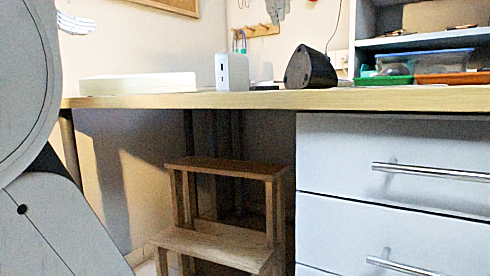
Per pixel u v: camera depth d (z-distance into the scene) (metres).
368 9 1.147
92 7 1.074
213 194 1.573
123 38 1.188
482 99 0.312
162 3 1.314
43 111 0.177
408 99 0.350
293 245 1.464
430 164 0.378
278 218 1.019
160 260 1.064
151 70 1.315
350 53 1.032
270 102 0.452
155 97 0.591
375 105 0.371
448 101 0.329
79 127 1.074
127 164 1.255
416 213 0.398
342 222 0.458
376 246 0.435
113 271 0.279
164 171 1.428
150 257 1.388
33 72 0.171
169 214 1.478
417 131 0.379
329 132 0.443
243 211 1.800
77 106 0.761
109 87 0.800
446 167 0.369
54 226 0.222
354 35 1.014
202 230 1.210
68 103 0.784
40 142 0.177
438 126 0.365
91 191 1.133
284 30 1.540
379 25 1.273
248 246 0.980
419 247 0.403
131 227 1.298
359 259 0.454
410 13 1.204
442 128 0.363
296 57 0.611
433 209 0.385
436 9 1.154
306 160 0.472
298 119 0.467
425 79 0.511
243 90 0.550
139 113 1.283
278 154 1.697
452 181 0.368
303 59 0.584
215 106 0.512
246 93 0.473
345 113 0.425
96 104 0.712
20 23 0.163
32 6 0.168
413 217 0.400
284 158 1.681
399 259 0.421
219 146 1.763
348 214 0.450
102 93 0.798
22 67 0.165
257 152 1.773
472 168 0.354
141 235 1.346
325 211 0.470
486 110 0.312
